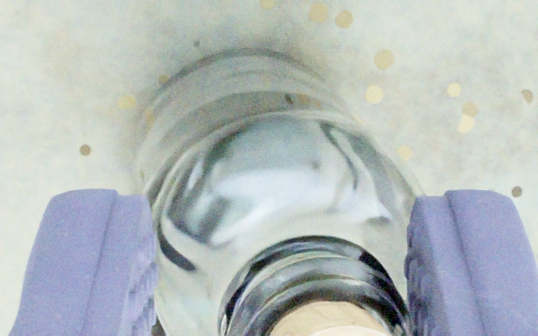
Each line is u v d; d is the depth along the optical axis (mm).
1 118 189
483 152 201
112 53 188
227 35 190
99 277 102
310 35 191
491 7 194
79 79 189
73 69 188
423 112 197
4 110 189
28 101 189
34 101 189
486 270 102
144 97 191
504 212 111
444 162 200
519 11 195
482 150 201
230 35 190
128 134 192
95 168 193
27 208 193
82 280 101
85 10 186
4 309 198
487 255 104
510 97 199
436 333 98
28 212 194
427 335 103
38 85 188
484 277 101
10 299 197
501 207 112
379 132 197
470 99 198
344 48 193
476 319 96
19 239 195
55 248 106
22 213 194
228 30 190
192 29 189
